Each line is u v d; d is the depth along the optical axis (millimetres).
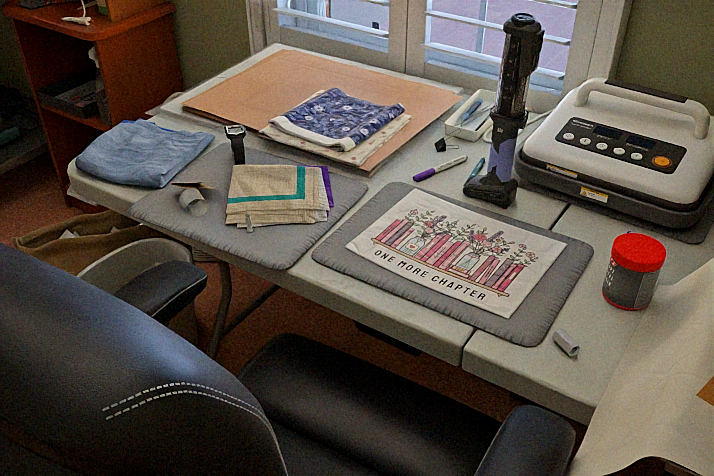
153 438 376
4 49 2889
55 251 1657
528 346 1024
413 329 1062
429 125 1566
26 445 392
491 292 1107
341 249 1196
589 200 1289
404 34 1739
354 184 1353
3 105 2751
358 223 1256
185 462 403
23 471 414
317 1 2017
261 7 1944
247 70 1735
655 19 1448
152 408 375
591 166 1273
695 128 1294
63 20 2055
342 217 1283
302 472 1073
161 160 1385
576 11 1479
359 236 1224
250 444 452
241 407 442
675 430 753
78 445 359
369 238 1219
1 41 2871
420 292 1109
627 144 1298
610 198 1259
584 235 1239
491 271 1148
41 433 363
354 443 1124
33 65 2295
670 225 1221
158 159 1388
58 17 2074
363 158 1385
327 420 1154
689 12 1406
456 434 1131
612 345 1026
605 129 1337
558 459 828
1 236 2470
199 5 2147
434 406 1178
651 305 1093
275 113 1548
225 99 1604
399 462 1095
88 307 425
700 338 869
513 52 1142
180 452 397
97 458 363
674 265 1173
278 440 1125
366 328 1153
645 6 1446
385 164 1432
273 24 1956
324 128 1474
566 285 1123
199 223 1250
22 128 2590
